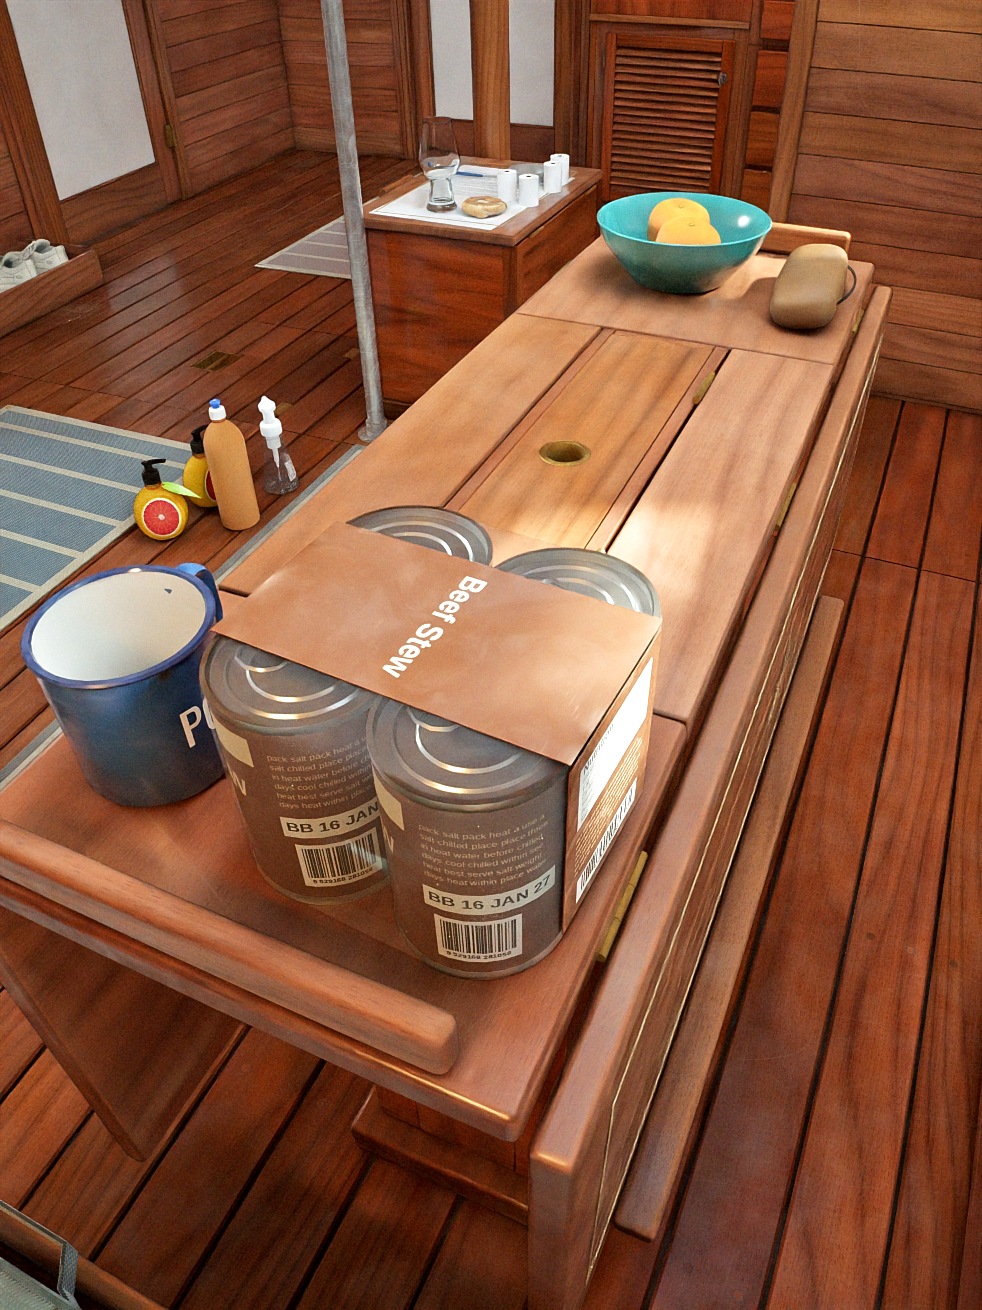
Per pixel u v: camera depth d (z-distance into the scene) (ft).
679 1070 2.429
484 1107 1.177
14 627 5.788
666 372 2.696
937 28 6.083
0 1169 3.387
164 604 1.598
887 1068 3.617
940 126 6.429
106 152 11.107
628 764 1.361
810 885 4.260
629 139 10.315
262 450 7.298
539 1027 1.252
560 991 1.290
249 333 8.998
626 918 1.465
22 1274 1.903
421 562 1.391
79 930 1.388
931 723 4.992
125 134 11.288
